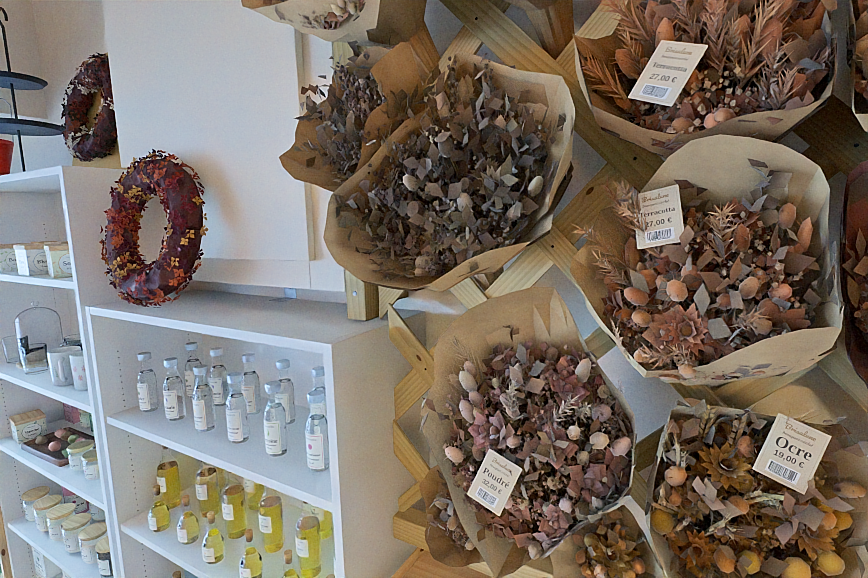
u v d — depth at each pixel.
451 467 0.625
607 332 0.513
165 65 1.056
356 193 0.571
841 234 0.416
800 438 0.442
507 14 0.789
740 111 0.421
